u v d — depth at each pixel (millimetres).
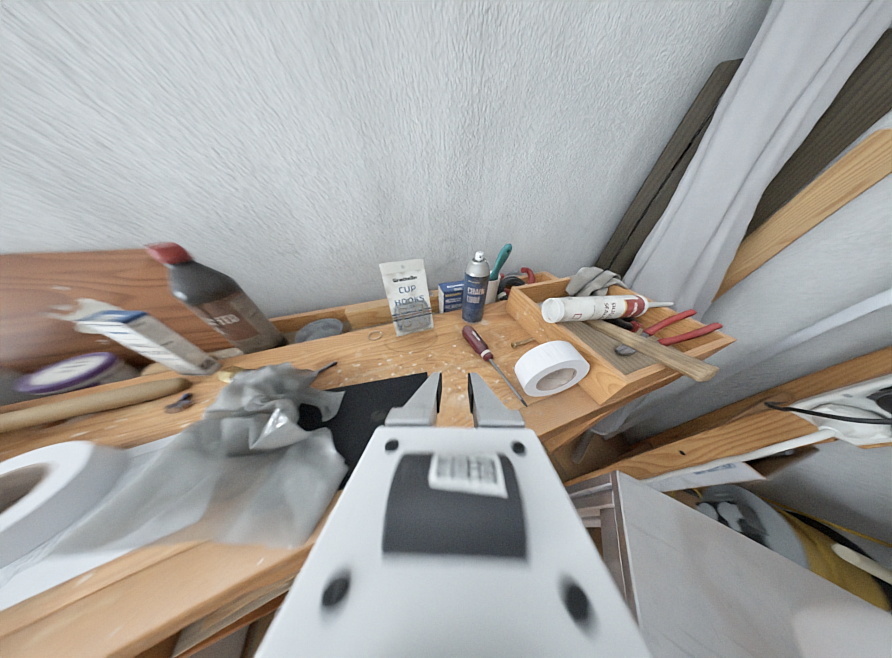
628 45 406
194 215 348
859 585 474
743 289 629
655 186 606
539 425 295
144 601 183
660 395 892
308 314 494
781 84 414
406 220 470
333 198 395
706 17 424
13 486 228
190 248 375
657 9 389
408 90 339
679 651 172
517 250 644
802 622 79
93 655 168
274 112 308
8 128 261
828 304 527
